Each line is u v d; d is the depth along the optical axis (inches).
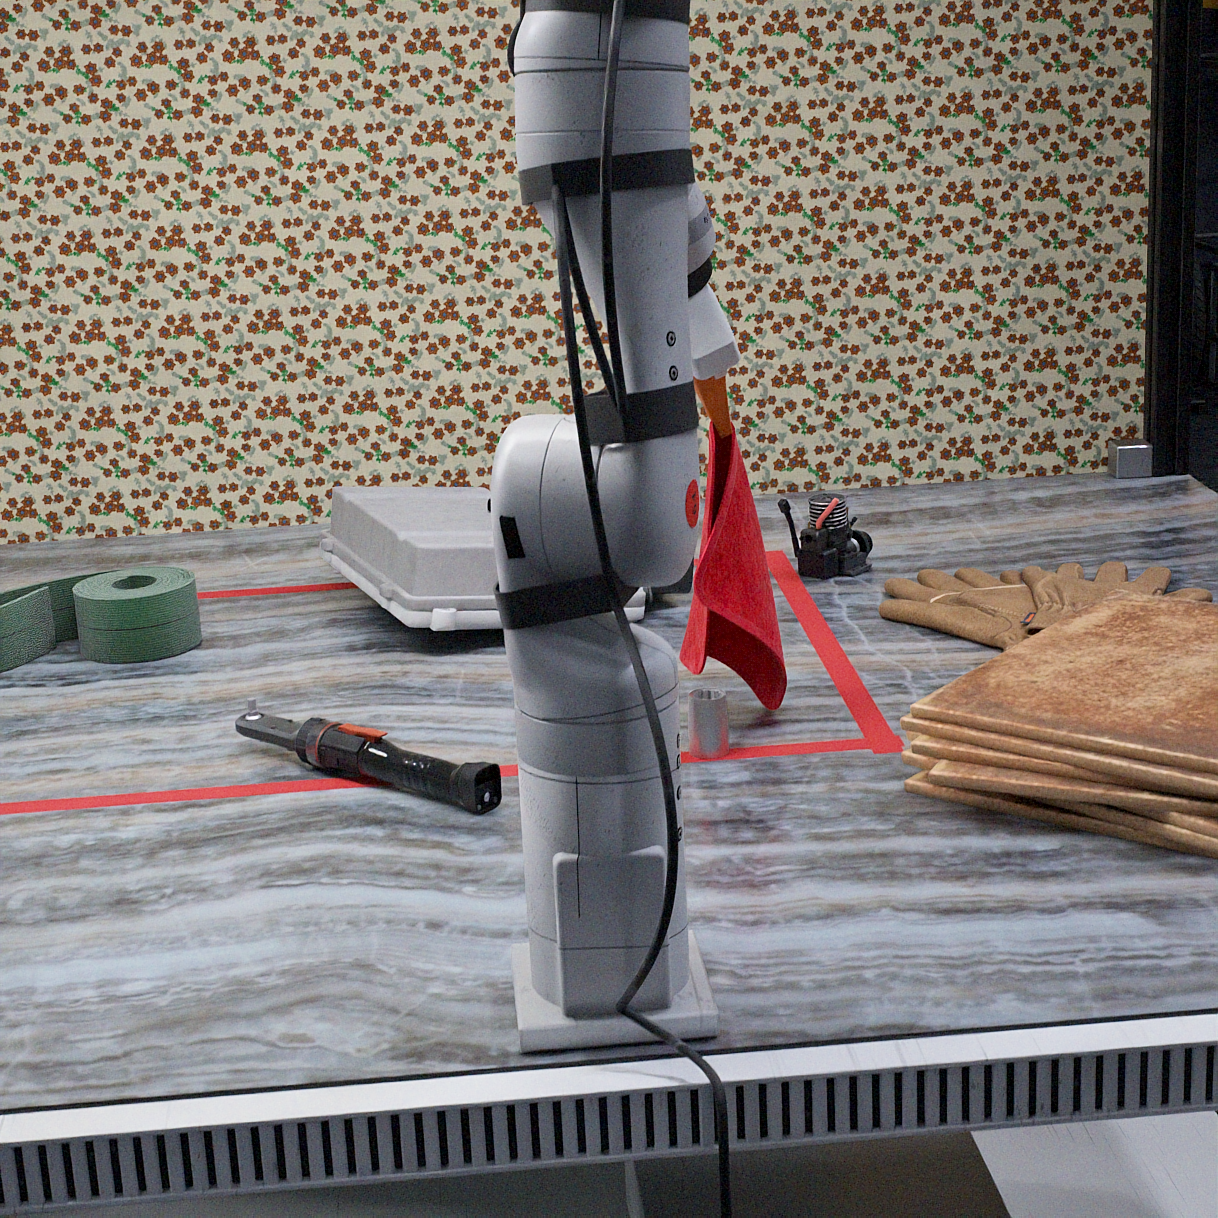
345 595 85.23
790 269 94.89
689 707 66.49
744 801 63.15
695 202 59.65
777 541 89.89
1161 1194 92.26
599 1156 48.37
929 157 94.09
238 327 93.55
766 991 51.78
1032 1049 48.79
